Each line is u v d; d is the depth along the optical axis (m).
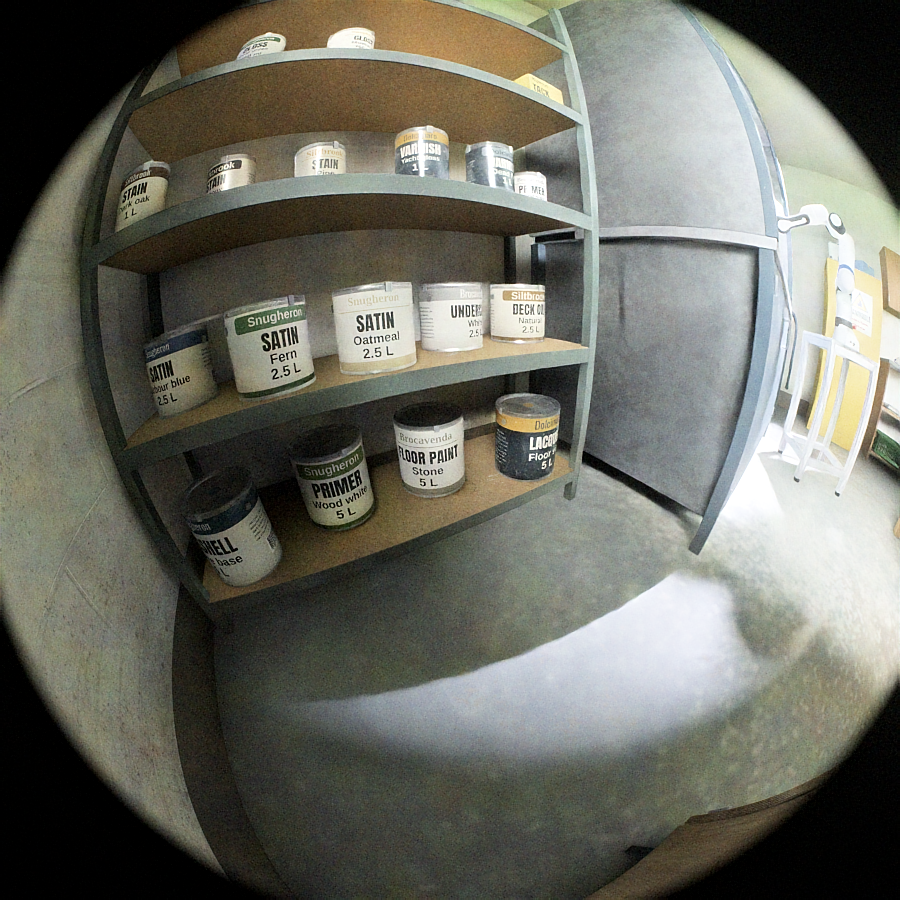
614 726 0.358
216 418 0.387
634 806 0.191
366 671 0.498
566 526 0.885
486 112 0.483
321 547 0.662
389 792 0.269
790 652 0.323
